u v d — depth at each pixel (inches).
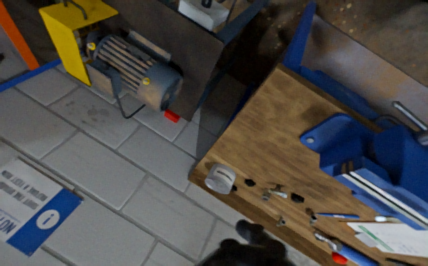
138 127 38.10
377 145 13.14
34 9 44.89
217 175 29.32
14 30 28.90
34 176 27.82
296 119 17.61
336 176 12.16
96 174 30.93
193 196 34.56
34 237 24.45
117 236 27.61
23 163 28.19
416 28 32.91
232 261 3.37
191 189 35.12
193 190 35.15
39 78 36.25
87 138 33.45
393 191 10.86
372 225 23.81
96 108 37.07
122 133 36.20
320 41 34.47
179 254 29.10
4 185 26.13
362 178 11.22
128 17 25.44
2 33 28.89
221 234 32.77
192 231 31.44
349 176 11.60
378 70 33.62
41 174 28.24
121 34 28.34
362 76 35.43
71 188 28.73
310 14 30.48
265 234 6.51
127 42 25.63
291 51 20.47
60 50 25.05
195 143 40.74
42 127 31.84
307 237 36.45
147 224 29.74
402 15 32.56
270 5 40.26
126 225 28.69
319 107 15.67
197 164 35.88
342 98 18.83
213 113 47.20
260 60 50.11
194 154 39.24
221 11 23.05
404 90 33.99
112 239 27.22
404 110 11.95
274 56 47.66
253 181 29.94
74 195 28.29
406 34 34.01
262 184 29.51
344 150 15.65
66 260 24.51
